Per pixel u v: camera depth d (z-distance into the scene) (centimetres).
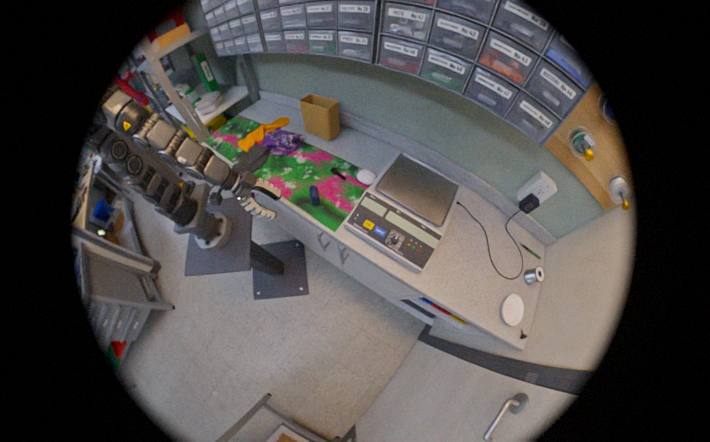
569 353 19.6
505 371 35.5
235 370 97.0
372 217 47.2
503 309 39.6
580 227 34.3
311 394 95.1
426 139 56.5
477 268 47.1
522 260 47.7
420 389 67.3
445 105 42.7
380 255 48.4
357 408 91.4
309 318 119.3
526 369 28.9
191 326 106.7
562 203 36.3
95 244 53.3
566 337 23.4
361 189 56.8
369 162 61.9
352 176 58.9
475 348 58.1
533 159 36.0
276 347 108.7
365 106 59.2
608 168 17.5
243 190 30.7
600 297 18.4
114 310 52.0
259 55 57.5
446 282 45.5
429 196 48.2
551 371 21.0
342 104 63.7
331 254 95.3
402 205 46.8
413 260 43.9
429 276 46.2
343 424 84.9
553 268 41.4
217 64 73.1
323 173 59.2
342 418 87.3
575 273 30.7
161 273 122.1
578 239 33.9
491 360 44.6
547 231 46.4
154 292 100.0
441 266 47.4
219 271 56.8
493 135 40.2
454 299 43.5
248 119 74.1
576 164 25.2
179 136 19.7
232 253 59.9
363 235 47.1
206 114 67.6
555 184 34.2
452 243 50.3
